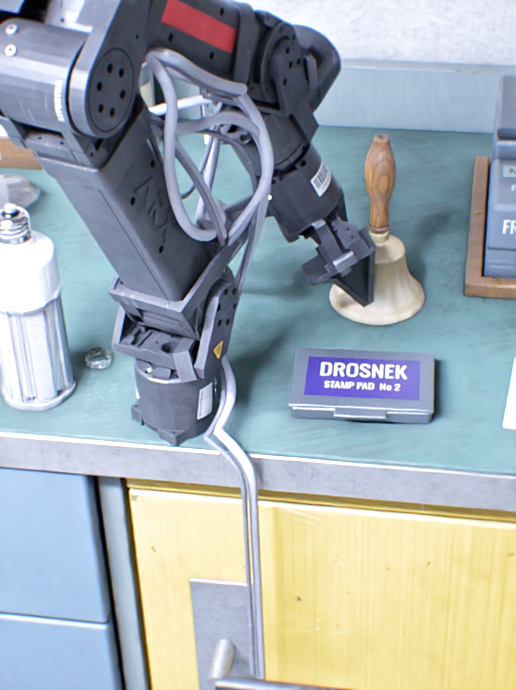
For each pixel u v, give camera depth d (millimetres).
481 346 1155
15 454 1097
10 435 1086
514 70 1406
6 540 1168
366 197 1352
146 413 1067
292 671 1227
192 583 1175
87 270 1266
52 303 1062
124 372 1143
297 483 1066
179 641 1228
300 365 1117
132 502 1134
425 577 1130
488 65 1417
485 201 1313
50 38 796
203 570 1168
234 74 968
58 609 1210
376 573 1136
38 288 1042
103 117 805
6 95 806
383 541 1113
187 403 1051
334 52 1113
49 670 1263
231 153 1432
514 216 1175
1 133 1470
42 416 1101
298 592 1165
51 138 840
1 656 1263
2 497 1138
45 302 1054
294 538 1128
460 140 1437
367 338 1169
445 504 1054
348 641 1191
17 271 1027
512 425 1070
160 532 1149
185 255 980
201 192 948
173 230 954
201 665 1238
